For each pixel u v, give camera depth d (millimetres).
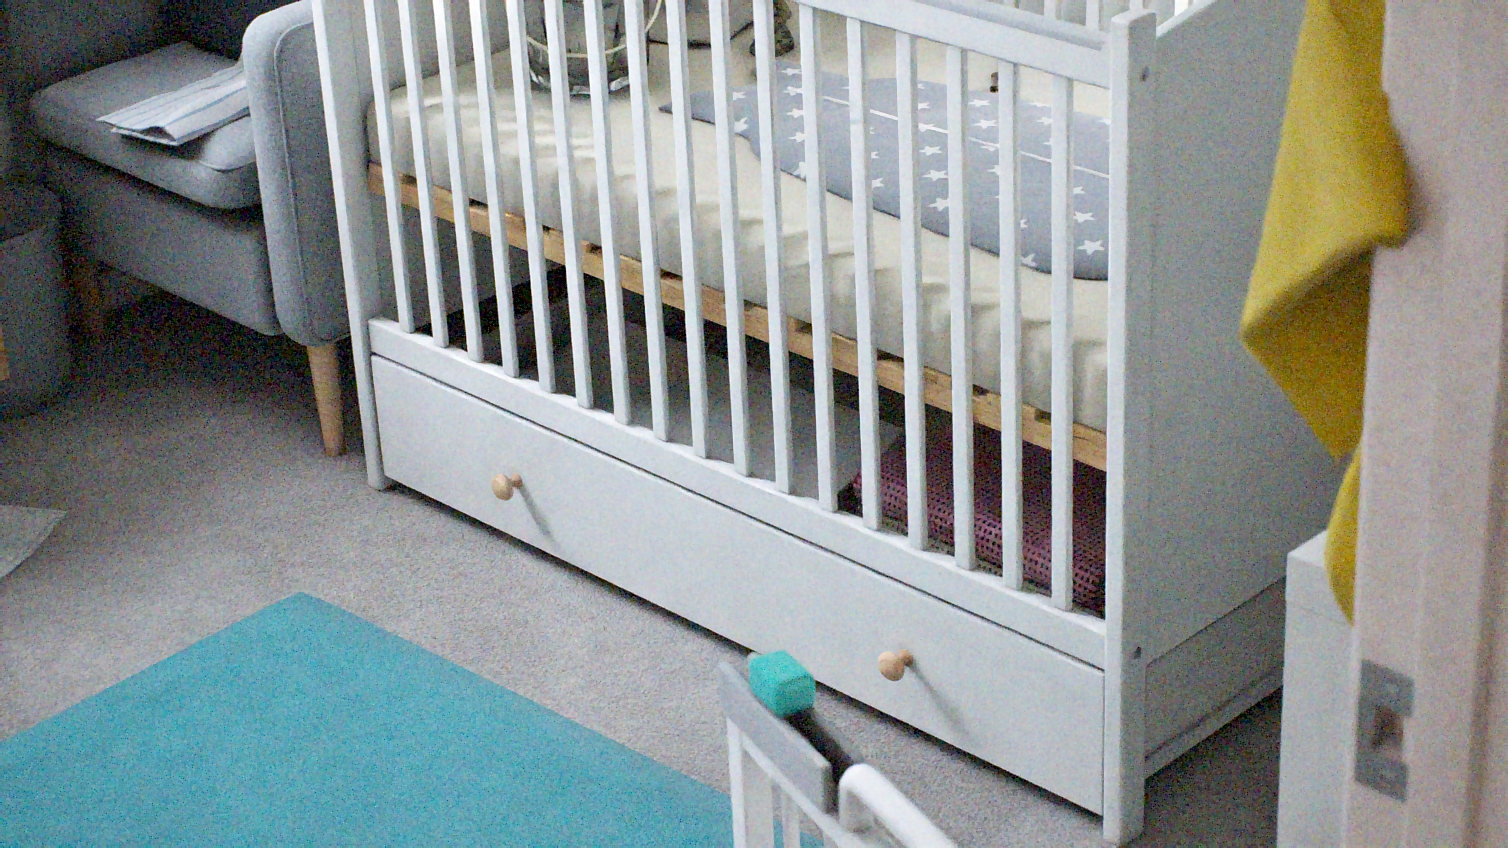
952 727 3219
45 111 4015
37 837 3175
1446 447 1318
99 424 4074
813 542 3280
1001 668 3127
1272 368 1502
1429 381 1327
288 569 3691
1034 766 3146
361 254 3718
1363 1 1308
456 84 3465
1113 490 2907
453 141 3498
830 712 3345
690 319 3303
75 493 3896
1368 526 1382
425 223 3598
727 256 3219
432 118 3569
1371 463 1367
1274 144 2915
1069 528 2996
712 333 4153
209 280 3924
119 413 4102
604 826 3148
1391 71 1289
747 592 3391
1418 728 1388
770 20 3043
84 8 4104
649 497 3459
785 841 2018
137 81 3997
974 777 3217
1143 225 2785
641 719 3349
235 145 3810
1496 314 1273
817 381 3187
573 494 3565
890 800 1847
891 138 3360
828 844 1953
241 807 3209
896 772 3232
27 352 4060
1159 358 2879
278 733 3337
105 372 4221
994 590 3096
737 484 3338
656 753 3286
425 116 3533
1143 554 2951
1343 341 1499
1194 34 2763
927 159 3300
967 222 2946
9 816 3213
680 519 3432
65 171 4092
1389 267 1320
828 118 3422
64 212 4135
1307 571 2068
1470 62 1237
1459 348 1293
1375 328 1345
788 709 1949
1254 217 2927
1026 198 3191
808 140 3061
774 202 3133
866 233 3050
